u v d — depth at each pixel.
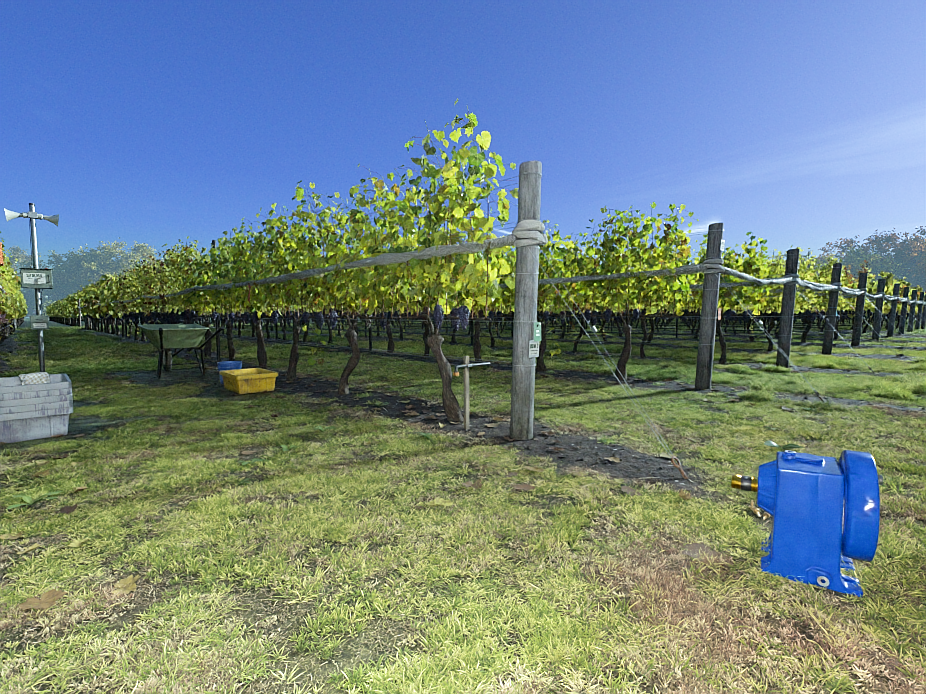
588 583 1.310
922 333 15.447
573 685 0.968
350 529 1.661
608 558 1.486
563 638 1.123
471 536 1.609
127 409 3.817
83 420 3.464
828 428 3.109
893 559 1.458
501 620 1.172
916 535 1.610
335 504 1.880
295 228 5.019
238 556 1.505
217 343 7.512
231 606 1.248
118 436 2.976
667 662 1.030
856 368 6.412
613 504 1.902
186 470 2.308
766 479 1.429
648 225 4.996
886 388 4.505
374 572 1.393
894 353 8.689
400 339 13.363
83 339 13.882
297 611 1.227
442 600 1.274
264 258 5.532
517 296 2.790
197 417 3.524
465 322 3.106
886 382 4.987
